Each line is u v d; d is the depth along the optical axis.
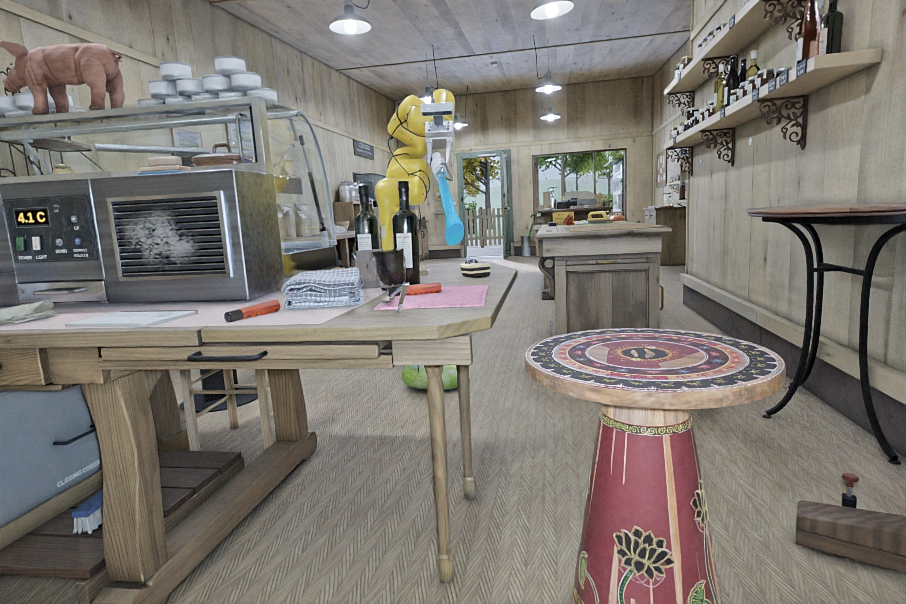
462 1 5.673
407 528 1.621
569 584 1.346
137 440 1.274
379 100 10.459
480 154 11.298
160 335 1.077
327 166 7.928
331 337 1.017
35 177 1.442
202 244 1.377
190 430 2.193
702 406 0.883
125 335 1.091
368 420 2.505
